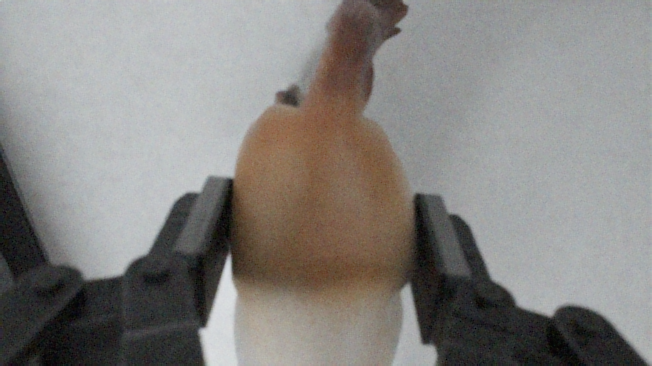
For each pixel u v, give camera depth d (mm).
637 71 238
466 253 121
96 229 246
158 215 245
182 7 232
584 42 236
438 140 241
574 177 245
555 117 240
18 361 79
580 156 243
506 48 236
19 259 243
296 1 232
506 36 235
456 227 131
